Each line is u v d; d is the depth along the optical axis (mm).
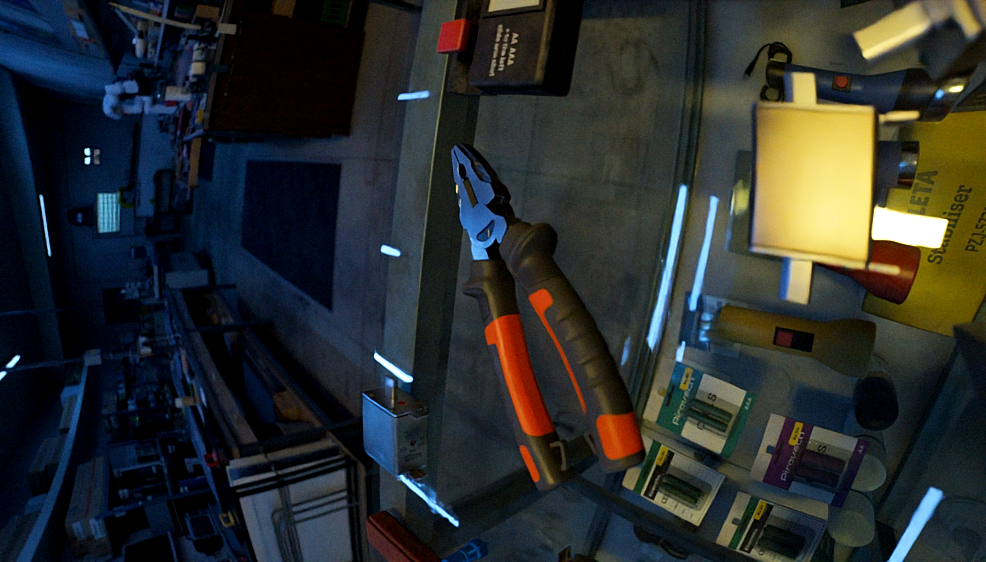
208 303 3676
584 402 185
